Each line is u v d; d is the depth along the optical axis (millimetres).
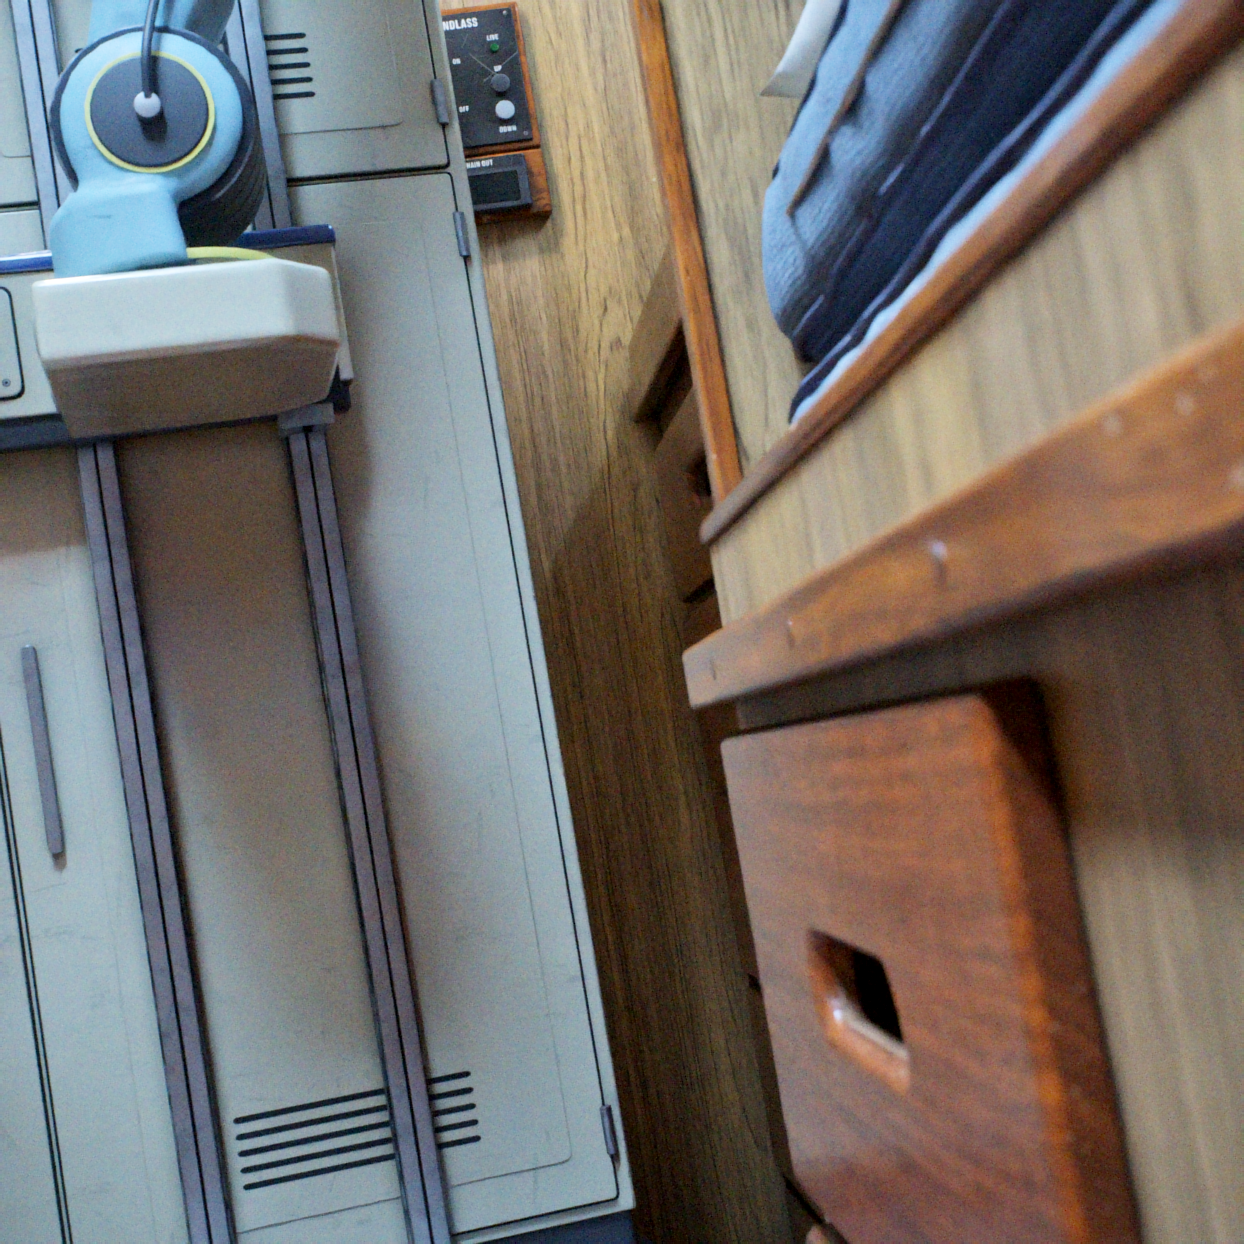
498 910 1276
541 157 1847
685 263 862
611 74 1876
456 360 1316
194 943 1231
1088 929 412
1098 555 308
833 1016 676
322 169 1311
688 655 839
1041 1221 426
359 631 1278
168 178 1063
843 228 682
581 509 1831
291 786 1256
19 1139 1195
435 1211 1217
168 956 1208
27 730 1225
